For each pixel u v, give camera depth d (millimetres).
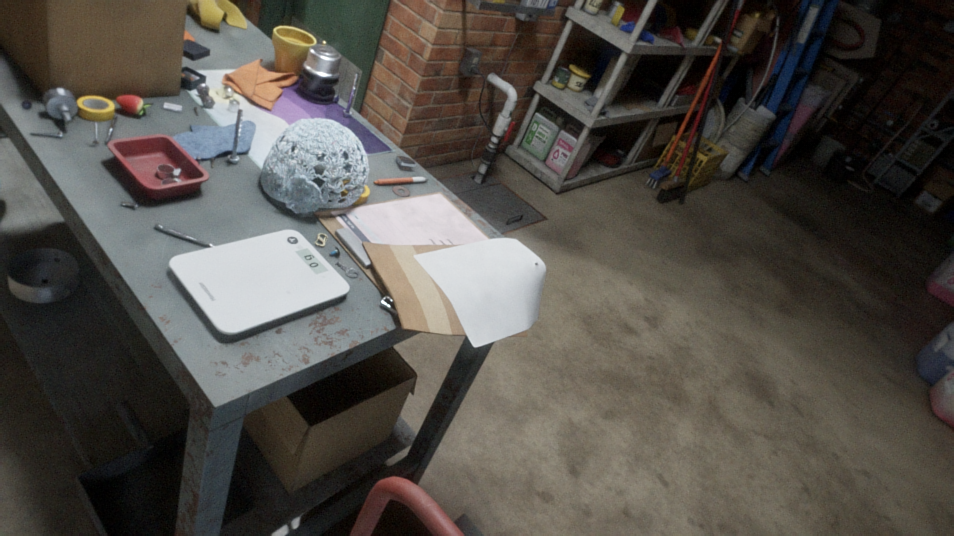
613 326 2686
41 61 1047
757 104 4675
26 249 1642
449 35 2680
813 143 7017
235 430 802
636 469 2070
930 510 2464
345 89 3324
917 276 4676
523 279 1179
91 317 1549
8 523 1296
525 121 3543
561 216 3330
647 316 2849
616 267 3106
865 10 5948
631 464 2080
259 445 1423
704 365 2700
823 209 5152
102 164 997
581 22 3147
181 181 1011
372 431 1471
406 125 2868
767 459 2352
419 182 1315
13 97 1051
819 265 4122
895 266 4673
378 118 2982
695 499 2058
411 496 654
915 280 4587
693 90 4093
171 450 1351
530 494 1837
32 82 1105
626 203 3777
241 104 1309
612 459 2067
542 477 1903
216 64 1415
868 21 5866
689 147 3923
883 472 2552
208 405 739
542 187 3529
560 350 2424
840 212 5263
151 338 814
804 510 2203
